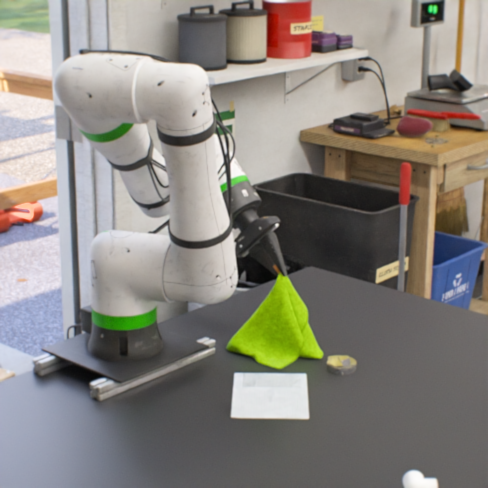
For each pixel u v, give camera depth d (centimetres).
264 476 202.1
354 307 281.5
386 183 398.8
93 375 242.6
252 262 374.7
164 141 215.4
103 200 342.8
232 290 235.5
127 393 234.2
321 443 214.0
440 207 462.2
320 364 248.6
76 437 215.8
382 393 234.8
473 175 397.7
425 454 210.1
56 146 350.3
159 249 234.2
